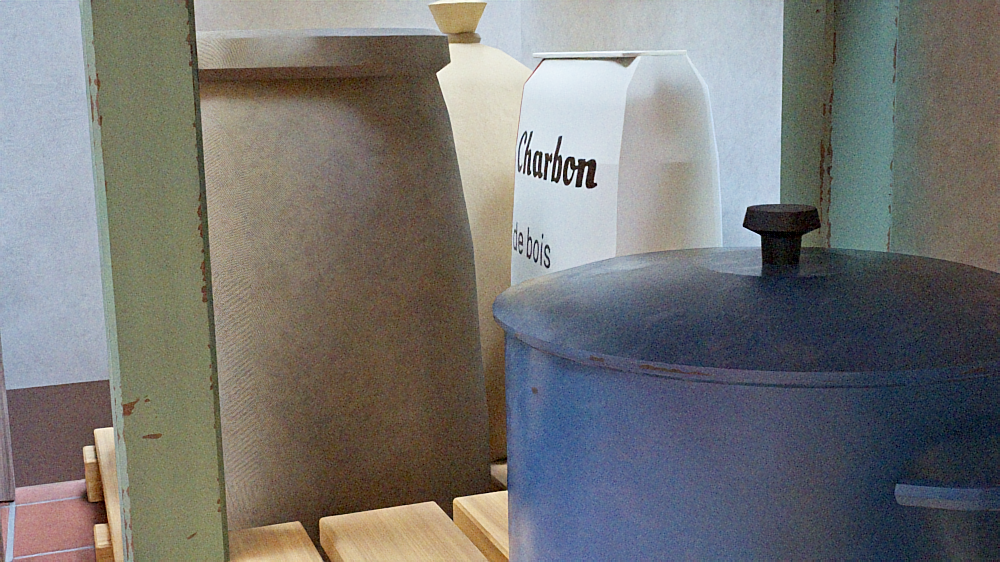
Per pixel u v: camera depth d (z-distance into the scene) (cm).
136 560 74.7
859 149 87.5
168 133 71.3
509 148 128.4
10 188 142.7
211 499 75.7
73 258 146.3
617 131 99.5
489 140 127.8
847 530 44.5
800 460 44.1
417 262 98.1
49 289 145.9
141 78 70.3
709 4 115.7
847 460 44.0
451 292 100.7
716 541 45.5
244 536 80.9
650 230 100.7
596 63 104.7
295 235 93.5
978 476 45.1
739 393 44.2
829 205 87.4
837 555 44.6
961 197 86.1
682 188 100.9
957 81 85.5
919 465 44.2
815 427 43.8
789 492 44.4
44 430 148.3
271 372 93.6
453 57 131.6
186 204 72.3
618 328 47.9
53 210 144.6
